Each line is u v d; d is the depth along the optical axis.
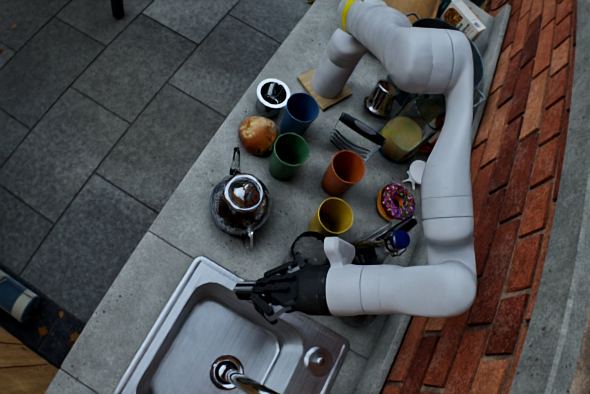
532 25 1.164
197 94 2.135
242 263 0.974
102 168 1.886
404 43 0.540
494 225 0.821
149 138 1.992
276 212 1.037
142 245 0.931
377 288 0.559
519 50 1.178
